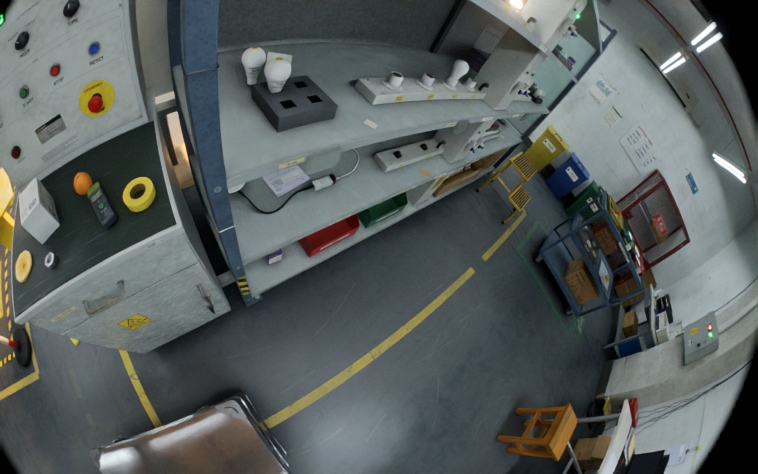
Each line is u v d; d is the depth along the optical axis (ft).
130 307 1.627
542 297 6.181
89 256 1.011
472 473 3.361
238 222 2.636
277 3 1.849
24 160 0.705
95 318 1.331
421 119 2.294
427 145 4.169
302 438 3.152
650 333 4.349
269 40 2.226
